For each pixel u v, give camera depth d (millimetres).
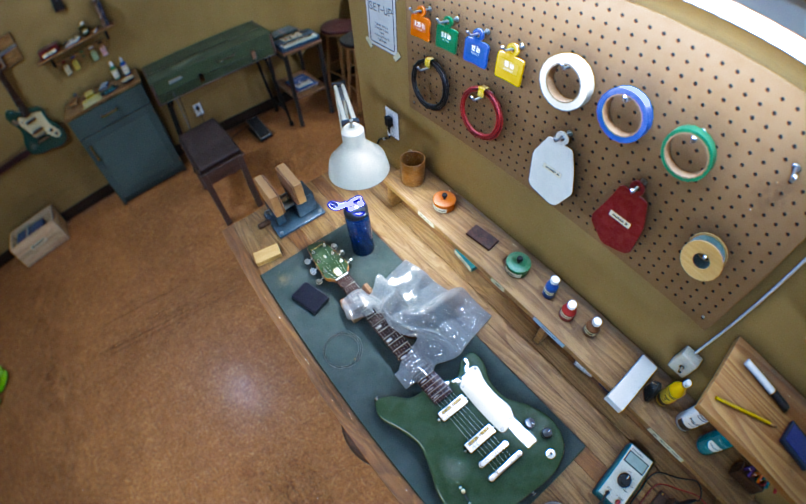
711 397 565
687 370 753
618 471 809
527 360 1046
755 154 452
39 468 1586
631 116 608
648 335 862
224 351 2056
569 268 1001
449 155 1193
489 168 1066
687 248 590
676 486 791
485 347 1070
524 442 866
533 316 990
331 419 1820
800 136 379
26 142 2099
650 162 623
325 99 3537
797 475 447
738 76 418
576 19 588
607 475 810
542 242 1043
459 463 848
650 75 537
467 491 807
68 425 1761
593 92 647
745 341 618
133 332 2138
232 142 2366
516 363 1043
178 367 1999
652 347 867
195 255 2482
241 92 3213
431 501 834
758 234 502
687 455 729
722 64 429
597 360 899
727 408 548
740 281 566
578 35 604
